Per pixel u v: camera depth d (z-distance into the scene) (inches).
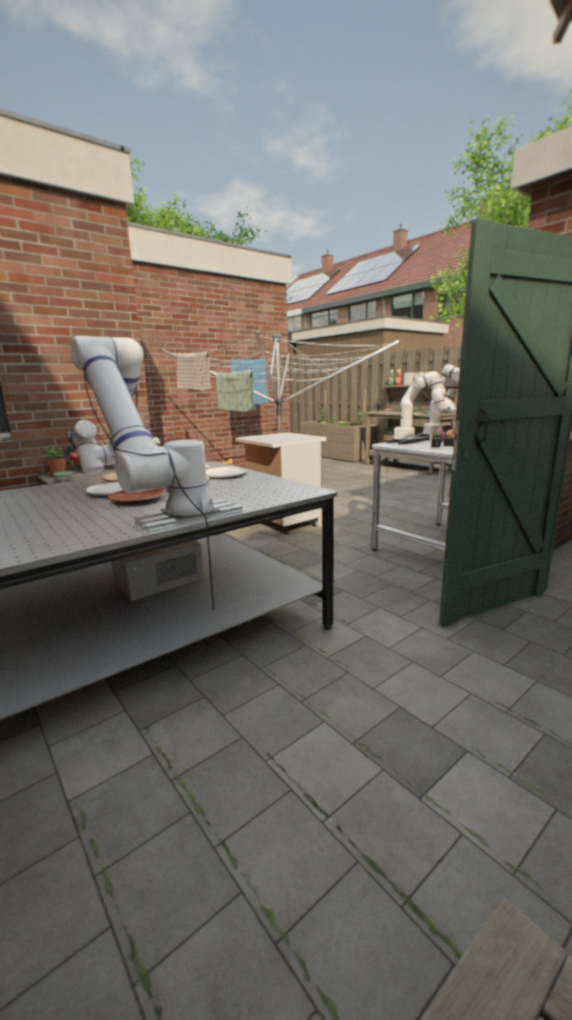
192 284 194.32
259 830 52.67
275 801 56.28
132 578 89.75
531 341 85.14
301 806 55.53
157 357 191.00
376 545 138.66
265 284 217.64
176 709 72.82
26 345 114.47
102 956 41.37
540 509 99.98
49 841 52.05
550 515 101.15
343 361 309.82
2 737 67.91
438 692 75.14
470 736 65.70
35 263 112.16
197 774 60.51
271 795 57.12
